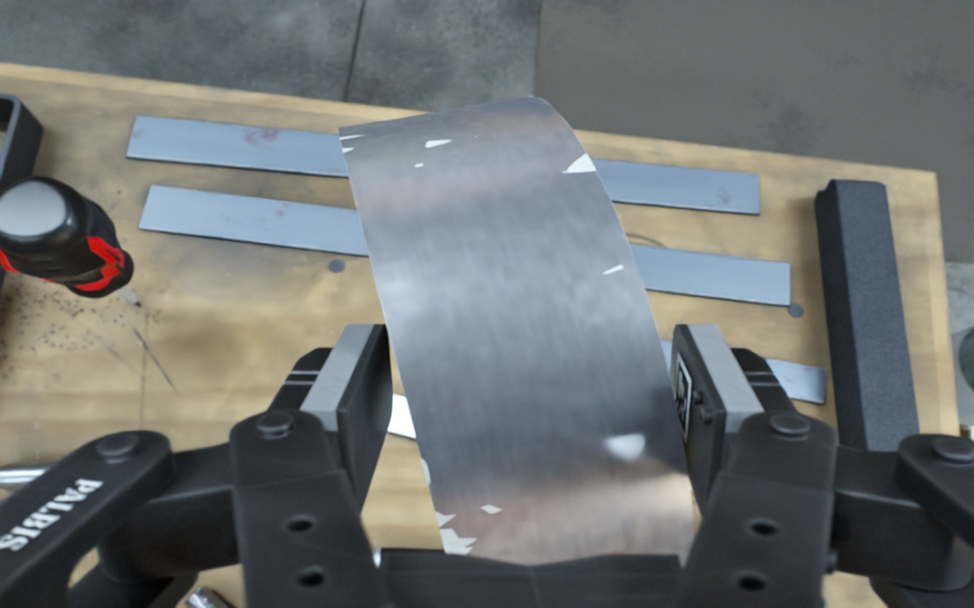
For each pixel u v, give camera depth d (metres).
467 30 1.412
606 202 0.144
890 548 0.108
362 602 0.075
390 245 0.139
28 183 0.283
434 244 0.139
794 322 0.414
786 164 0.445
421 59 1.383
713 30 1.459
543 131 0.157
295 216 0.404
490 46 1.406
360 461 0.131
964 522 0.096
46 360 0.372
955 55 1.494
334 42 1.378
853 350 0.387
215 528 0.111
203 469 0.113
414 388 0.132
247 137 0.416
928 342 0.418
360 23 1.396
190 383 0.375
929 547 0.106
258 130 0.417
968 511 0.095
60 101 0.416
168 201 0.400
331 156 0.417
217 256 0.396
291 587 0.077
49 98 0.416
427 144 0.157
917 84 1.463
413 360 0.132
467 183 0.147
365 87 1.355
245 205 0.403
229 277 0.393
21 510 0.097
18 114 0.384
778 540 0.083
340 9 1.401
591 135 0.439
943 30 1.510
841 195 0.412
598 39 1.428
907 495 0.106
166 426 0.368
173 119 0.415
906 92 1.456
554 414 0.134
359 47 1.379
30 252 0.281
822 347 0.411
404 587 0.085
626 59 1.420
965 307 1.327
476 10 1.428
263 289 0.393
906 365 0.385
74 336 0.377
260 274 0.395
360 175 0.150
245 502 0.090
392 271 0.137
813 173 0.445
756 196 0.433
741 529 0.085
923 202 0.445
